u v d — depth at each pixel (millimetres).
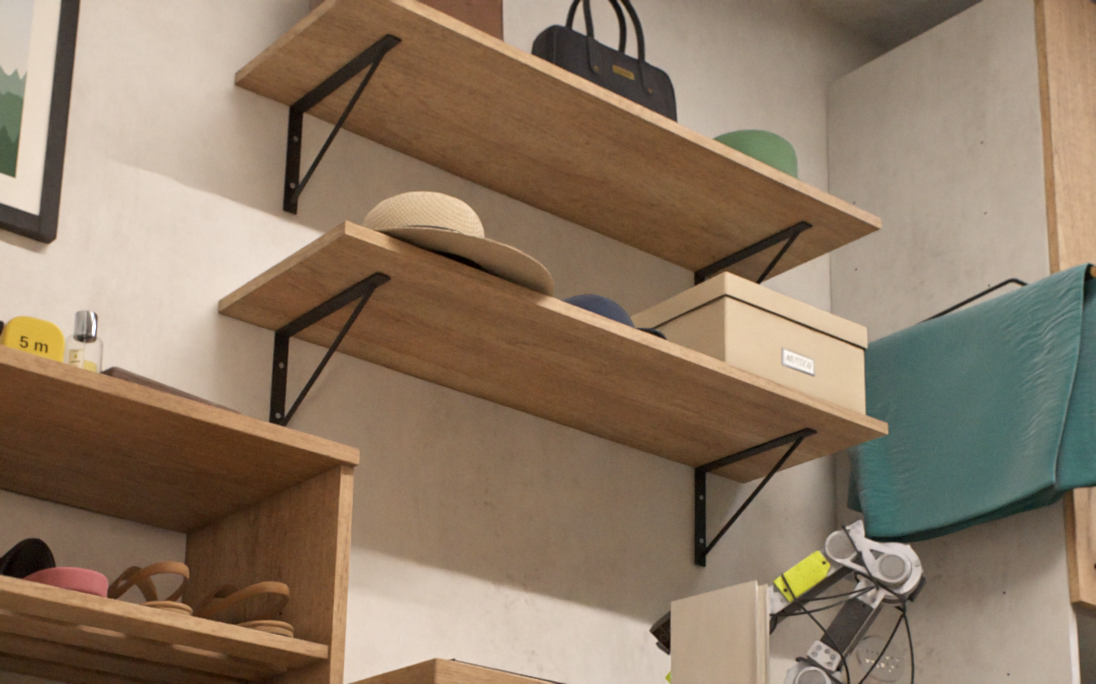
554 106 2597
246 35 2603
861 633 2619
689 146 2688
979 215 3048
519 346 2548
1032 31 3035
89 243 2379
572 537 2790
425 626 2586
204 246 2487
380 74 2533
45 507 2266
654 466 2928
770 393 2677
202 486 2199
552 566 2754
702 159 2722
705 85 3191
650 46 3124
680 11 3190
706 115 3177
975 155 3080
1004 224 3003
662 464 2940
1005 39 3077
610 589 2816
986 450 2821
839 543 2623
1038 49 3020
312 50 2482
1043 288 2802
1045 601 2800
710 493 2994
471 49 2468
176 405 1980
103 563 2300
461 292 2392
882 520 2923
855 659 2815
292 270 2347
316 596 2098
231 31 2588
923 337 2966
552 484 2787
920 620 2982
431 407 2673
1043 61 3007
